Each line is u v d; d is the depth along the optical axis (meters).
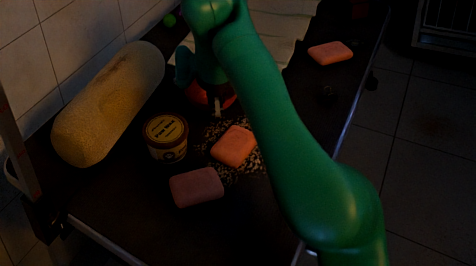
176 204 0.738
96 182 0.826
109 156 0.871
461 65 1.826
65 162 0.883
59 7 1.111
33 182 0.741
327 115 0.884
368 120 1.641
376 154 1.501
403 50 1.973
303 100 0.934
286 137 0.487
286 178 0.469
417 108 1.655
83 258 1.333
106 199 0.788
